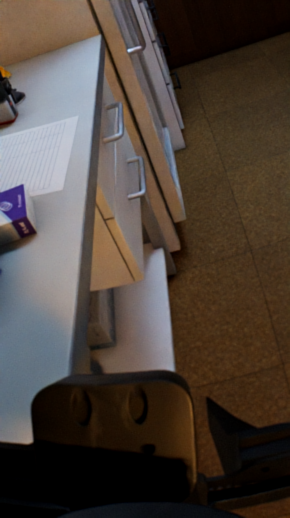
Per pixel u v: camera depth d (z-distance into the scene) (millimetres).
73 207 556
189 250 1548
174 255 1552
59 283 437
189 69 2954
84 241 497
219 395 951
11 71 1162
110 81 1277
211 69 2838
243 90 2456
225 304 1258
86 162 645
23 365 343
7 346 370
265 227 1501
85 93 870
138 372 119
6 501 120
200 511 56
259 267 1343
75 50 1131
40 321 393
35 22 1217
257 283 1284
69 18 1210
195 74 2856
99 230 777
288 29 2906
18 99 945
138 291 1252
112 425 93
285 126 2006
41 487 82
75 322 381
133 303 1213
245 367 1008
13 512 114
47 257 482
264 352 1030
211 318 1227
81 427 93
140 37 1247
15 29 1227
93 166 655
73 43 1190
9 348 367
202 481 108
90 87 888
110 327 1102
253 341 1083
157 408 94
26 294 435
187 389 98
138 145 1357
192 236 1610
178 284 1414
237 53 2907
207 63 2937
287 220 1484
